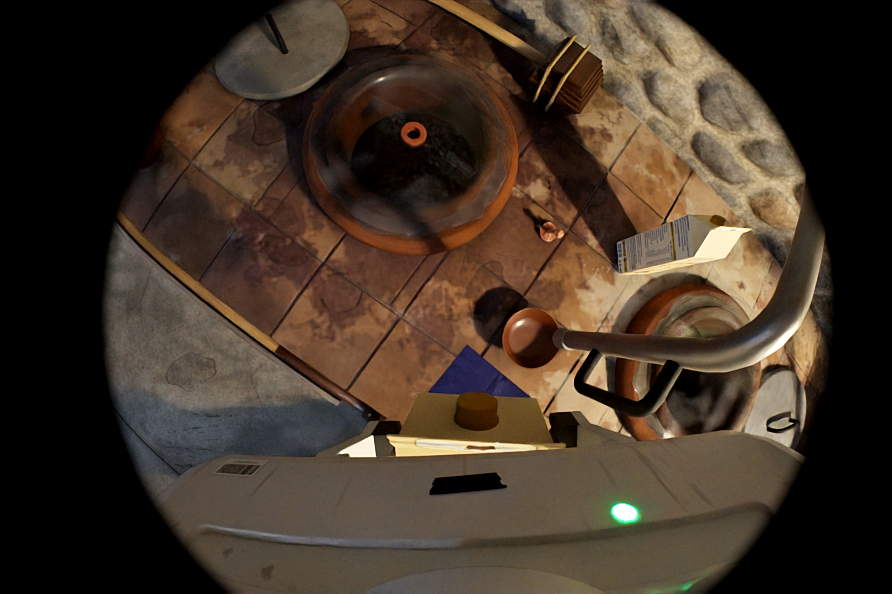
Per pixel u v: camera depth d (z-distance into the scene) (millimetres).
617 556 62
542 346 645
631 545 64
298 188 595
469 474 92
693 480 79
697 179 735
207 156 567
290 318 591
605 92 699
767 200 667
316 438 1174
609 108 701
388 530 71
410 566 63
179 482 85
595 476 86
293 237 593
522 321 642
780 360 773
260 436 1142
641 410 249
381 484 89
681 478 80
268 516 75
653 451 95
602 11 551
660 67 586
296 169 594
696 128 654
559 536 67
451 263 638
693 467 84
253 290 581
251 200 581
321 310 599
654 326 656
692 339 235
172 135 552
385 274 618
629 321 696
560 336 452
